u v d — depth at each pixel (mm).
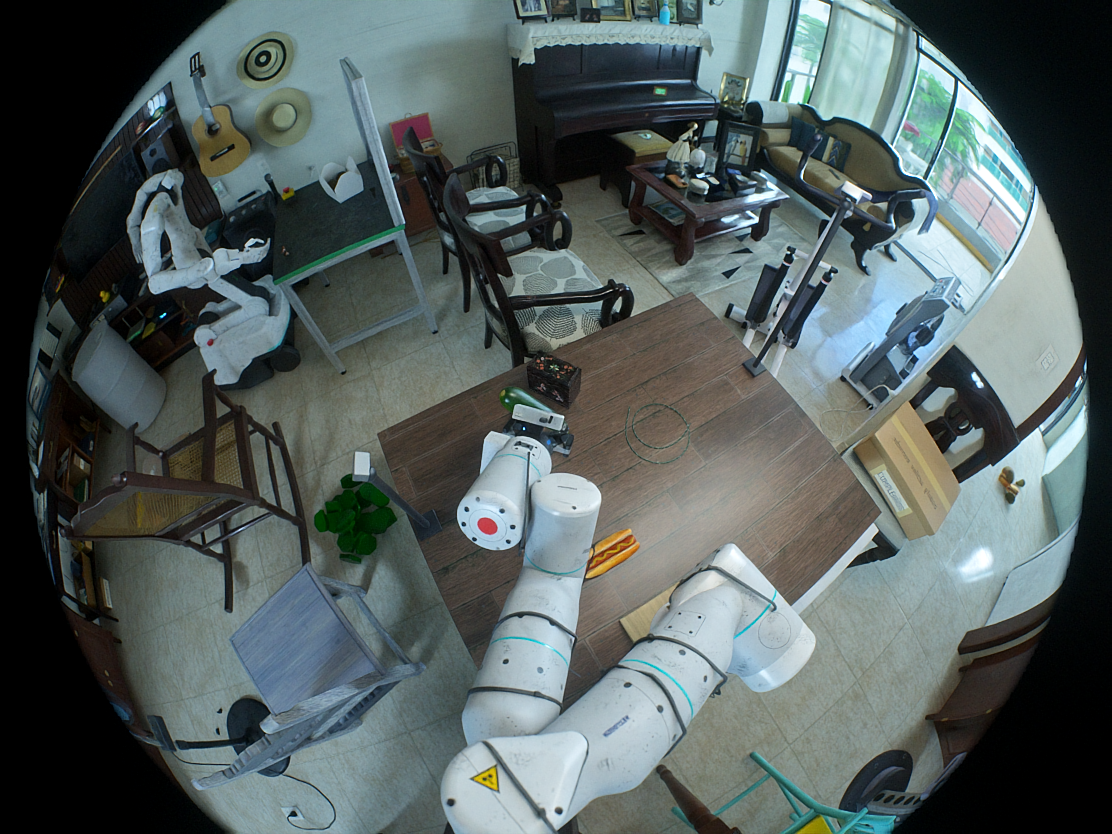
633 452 1038
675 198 2117
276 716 471
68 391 1358
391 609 1458
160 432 1864
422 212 2477
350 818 970
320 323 2248
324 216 1628
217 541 1330
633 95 2304
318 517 1594
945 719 866
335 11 1324
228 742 903
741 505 959
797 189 2704
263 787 962
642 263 2450
